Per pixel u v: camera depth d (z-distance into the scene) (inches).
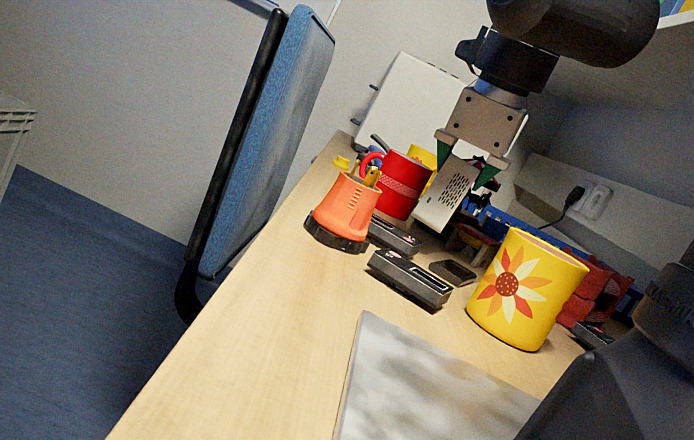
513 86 26.66
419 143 63.74
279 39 33.38
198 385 10.71
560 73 63.73
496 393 16.21
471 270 32.92
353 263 22.95
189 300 43.07
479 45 27.30
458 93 62.62
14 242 71.93
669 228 43.05
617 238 49.26
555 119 81.16
